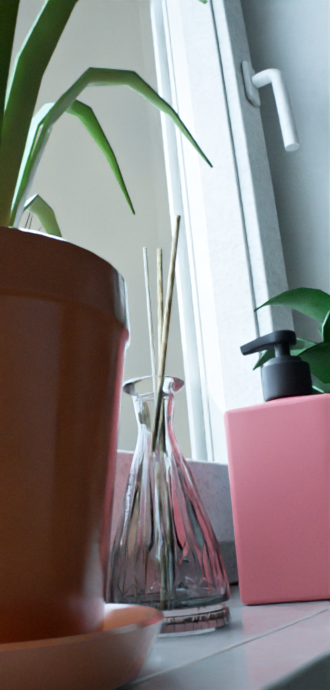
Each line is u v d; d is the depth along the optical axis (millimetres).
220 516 560
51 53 241
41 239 184
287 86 943
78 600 179
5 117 228
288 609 353
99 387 196
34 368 177
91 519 188
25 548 168
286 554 392
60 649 150
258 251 789
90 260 197
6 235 178
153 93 283
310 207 885
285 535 395
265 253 791
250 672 193
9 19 214
